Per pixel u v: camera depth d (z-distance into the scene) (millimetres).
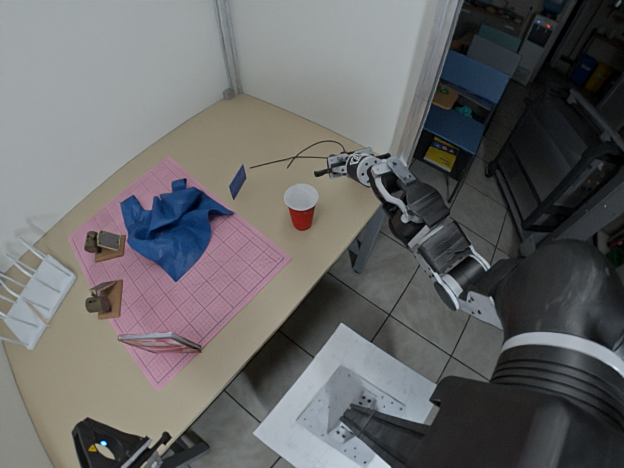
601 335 118
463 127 1476
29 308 541
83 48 529
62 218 734
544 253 181
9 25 361
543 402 88
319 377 756
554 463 67
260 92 1025
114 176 833
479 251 1521
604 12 2569
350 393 720
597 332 118
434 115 1526
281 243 692
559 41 3595
